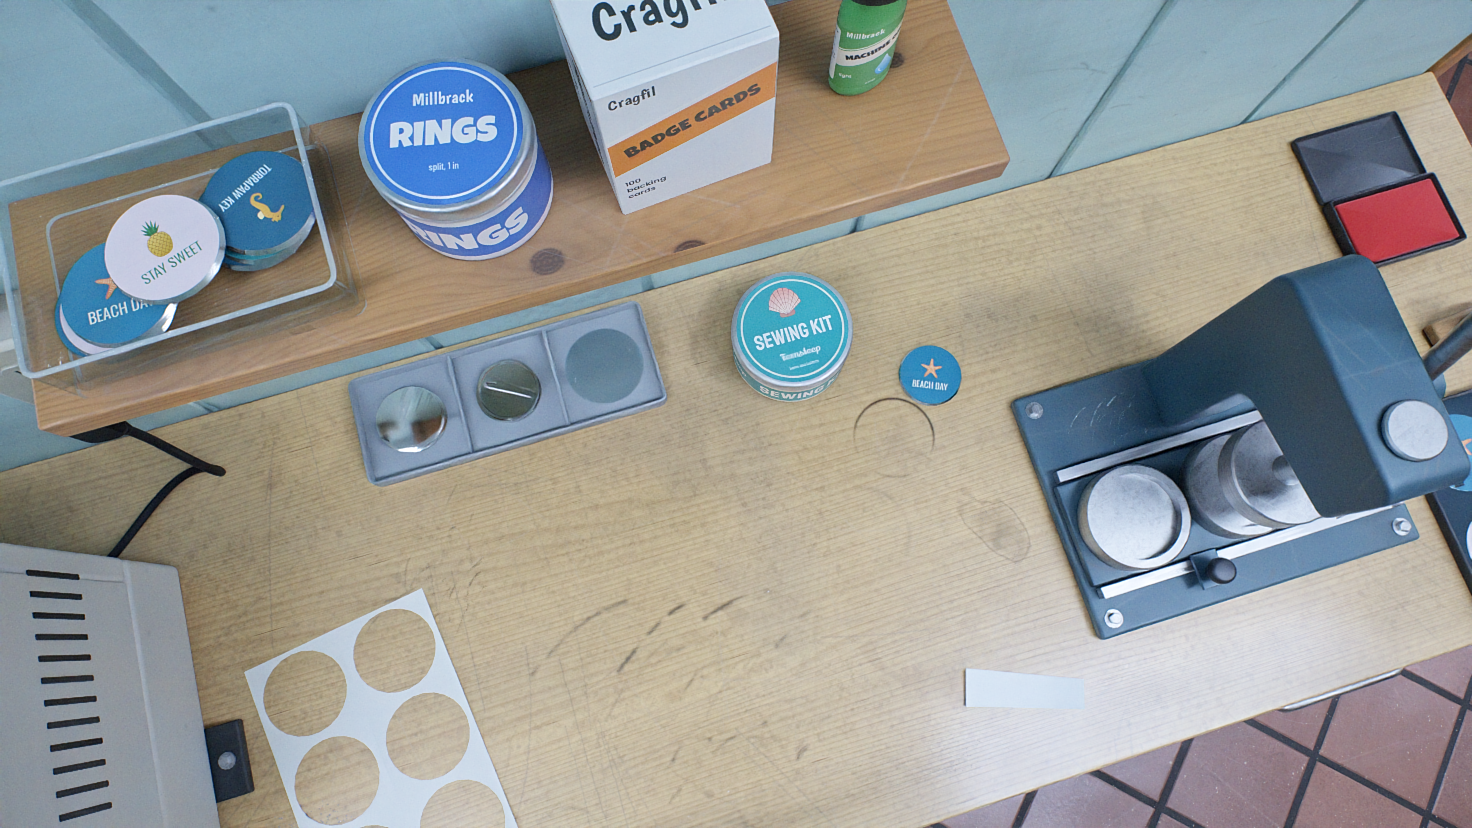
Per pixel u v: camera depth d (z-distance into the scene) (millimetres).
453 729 785
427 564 816
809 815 773
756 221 498
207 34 432
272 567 814
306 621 804
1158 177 907
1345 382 601
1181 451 819
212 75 458
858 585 816
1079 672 801
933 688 797
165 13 414
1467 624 814
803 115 512
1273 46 781
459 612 807
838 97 515
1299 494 724
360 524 823
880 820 773
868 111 513
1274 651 807
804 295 816
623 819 771
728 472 837
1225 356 713
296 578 812
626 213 496
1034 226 894
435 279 488
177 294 453
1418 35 850
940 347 859
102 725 653
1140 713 794
